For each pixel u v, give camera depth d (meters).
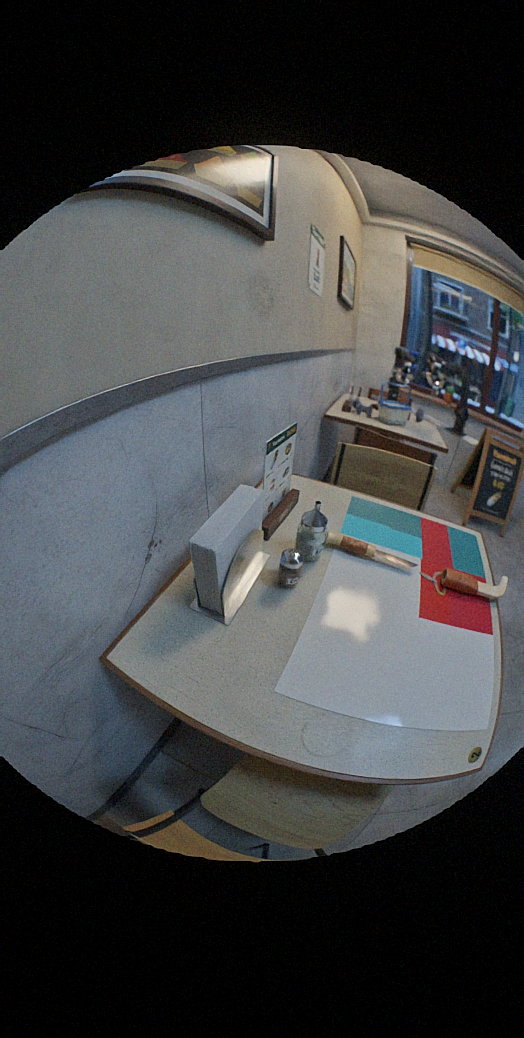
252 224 0.313
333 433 2.039
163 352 0.330
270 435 0.811
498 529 1.805
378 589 0.489
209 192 0.193
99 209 0.105
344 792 0.318
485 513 1.743
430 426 1.471
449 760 0.179
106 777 0.367
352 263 1.165
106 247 0.162
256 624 0.430
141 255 0.211
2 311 0.105
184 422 0.432
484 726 0.204
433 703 0.283
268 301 0.530
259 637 0.410
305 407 1.084
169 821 0.156
